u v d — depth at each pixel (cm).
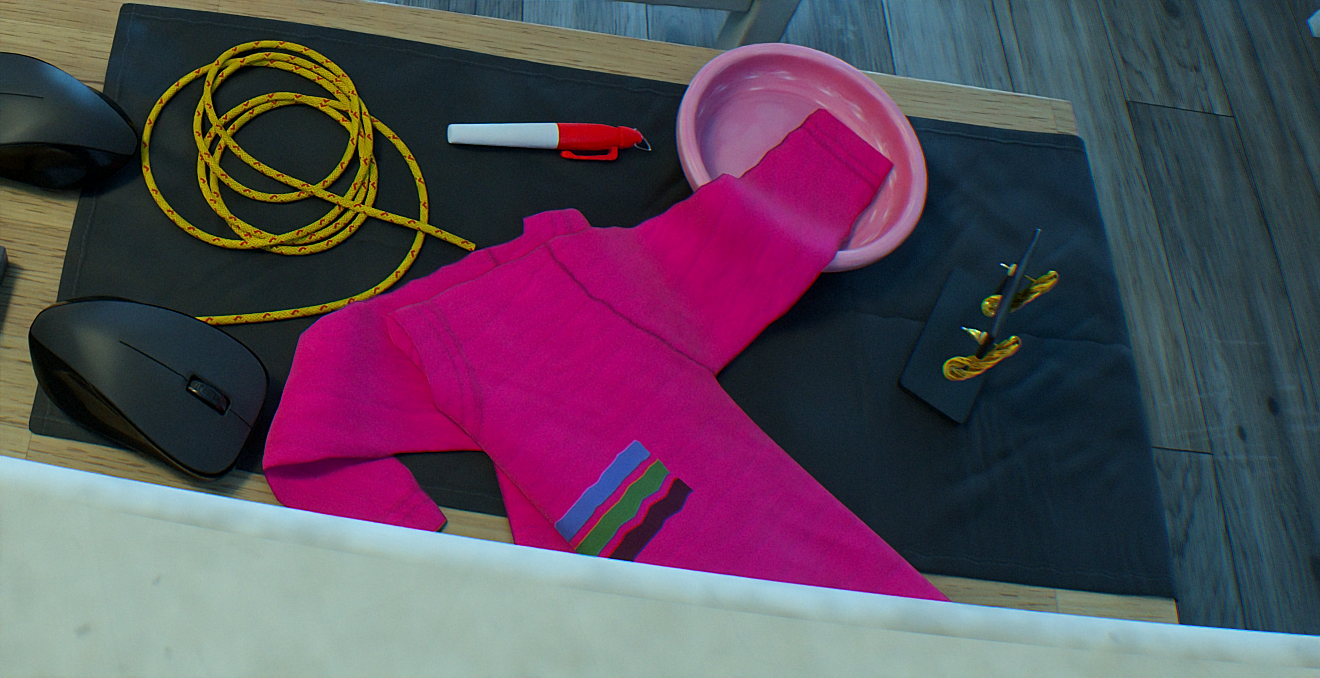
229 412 53.8
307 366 55.2
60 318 55.6
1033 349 55.9
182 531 9.3
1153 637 8.5
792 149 61.2
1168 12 155.5
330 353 55.4
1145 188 140.8
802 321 57.4
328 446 53.4
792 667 8.6
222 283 59.7
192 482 54.4
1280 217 137.5
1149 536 50.3
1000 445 53.4
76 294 59.6
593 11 158.4
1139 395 54.2
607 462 52.3
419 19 68.1
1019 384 55.0
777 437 54.3
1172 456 122.3
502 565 9.1
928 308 57.4
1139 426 53.2
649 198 61.4
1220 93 147.9
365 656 8.8
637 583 9.0
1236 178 140.9
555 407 54.0
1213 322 130.6
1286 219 137.3
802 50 62.4
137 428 53.0
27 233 61.5
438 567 9.1
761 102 63.2
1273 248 135.3
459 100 65.0
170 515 9.4
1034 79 150.3
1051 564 50.2
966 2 157.4
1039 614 8.7
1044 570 50.1
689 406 53.8
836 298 57.9
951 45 153.7
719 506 51.1
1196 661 8.3
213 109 64.3
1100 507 51.4
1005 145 62.2
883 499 52.4
